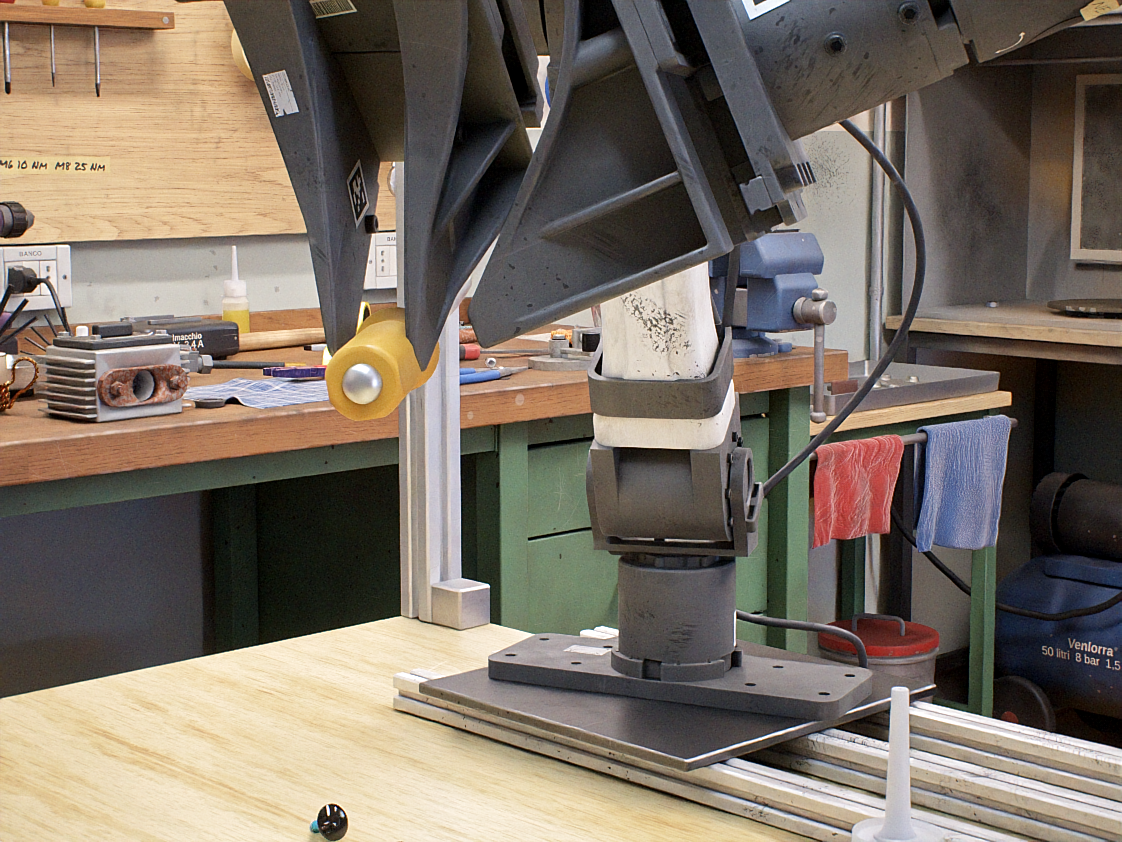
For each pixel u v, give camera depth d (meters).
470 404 2.295
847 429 3.301
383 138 0.634
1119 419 4.224
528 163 0.626
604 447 1.021
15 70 2.604
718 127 0.582
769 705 1.030
